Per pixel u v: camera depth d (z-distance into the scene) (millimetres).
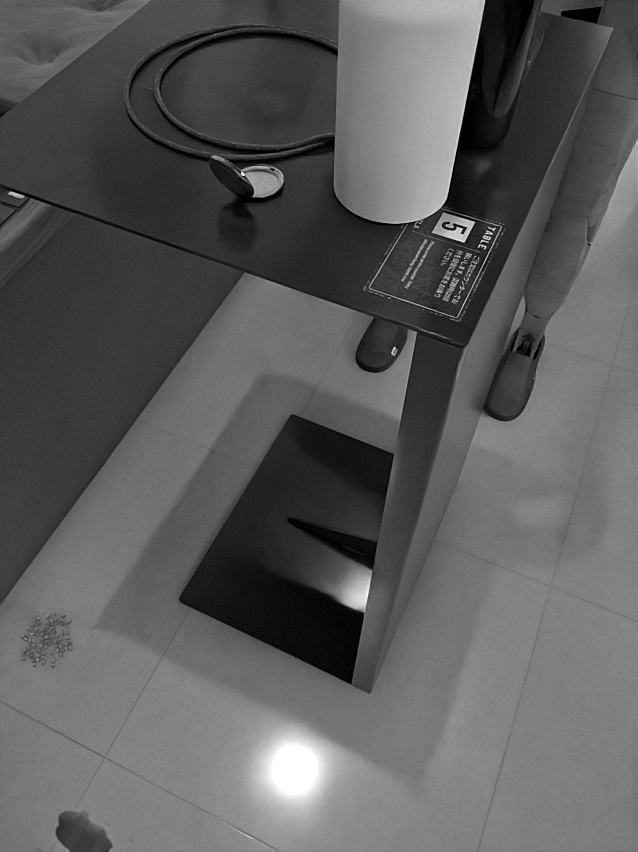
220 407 1201
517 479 1125
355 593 1006
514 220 416
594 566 1041
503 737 906
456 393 410
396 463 474
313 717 918
